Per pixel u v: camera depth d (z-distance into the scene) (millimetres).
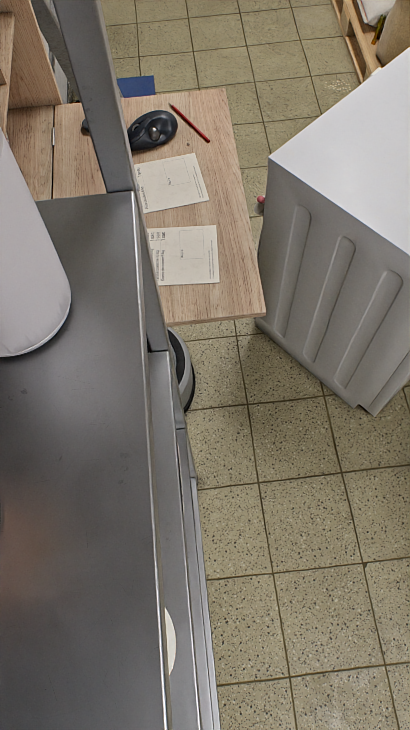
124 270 508
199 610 1108
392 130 1386
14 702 357
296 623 1670
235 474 1881
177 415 1198
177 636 707
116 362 465
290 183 1364
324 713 1565
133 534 402
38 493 417
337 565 1740
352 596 1698
